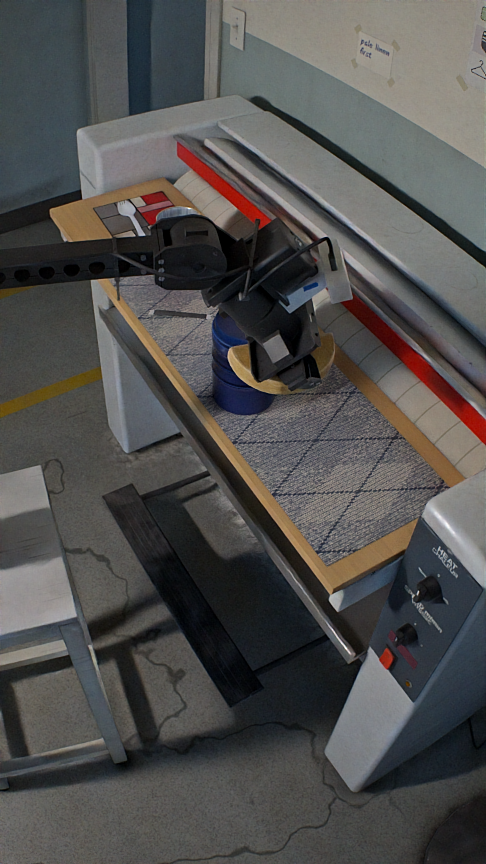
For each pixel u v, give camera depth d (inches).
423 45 47.98
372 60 53.47
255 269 31.16
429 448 44.19
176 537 83.36
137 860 59.05
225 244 32.75
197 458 91.13
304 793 64.46
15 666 66.97
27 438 91.92
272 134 61.53
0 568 44.42
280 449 43.54
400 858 59.96
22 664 67.10
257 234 32.20
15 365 100.64
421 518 36.50
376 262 50.71
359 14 52.08
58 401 96.41
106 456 90.63
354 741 57.03
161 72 117.16
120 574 79.74
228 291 32.28
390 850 60.54
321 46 58.06
